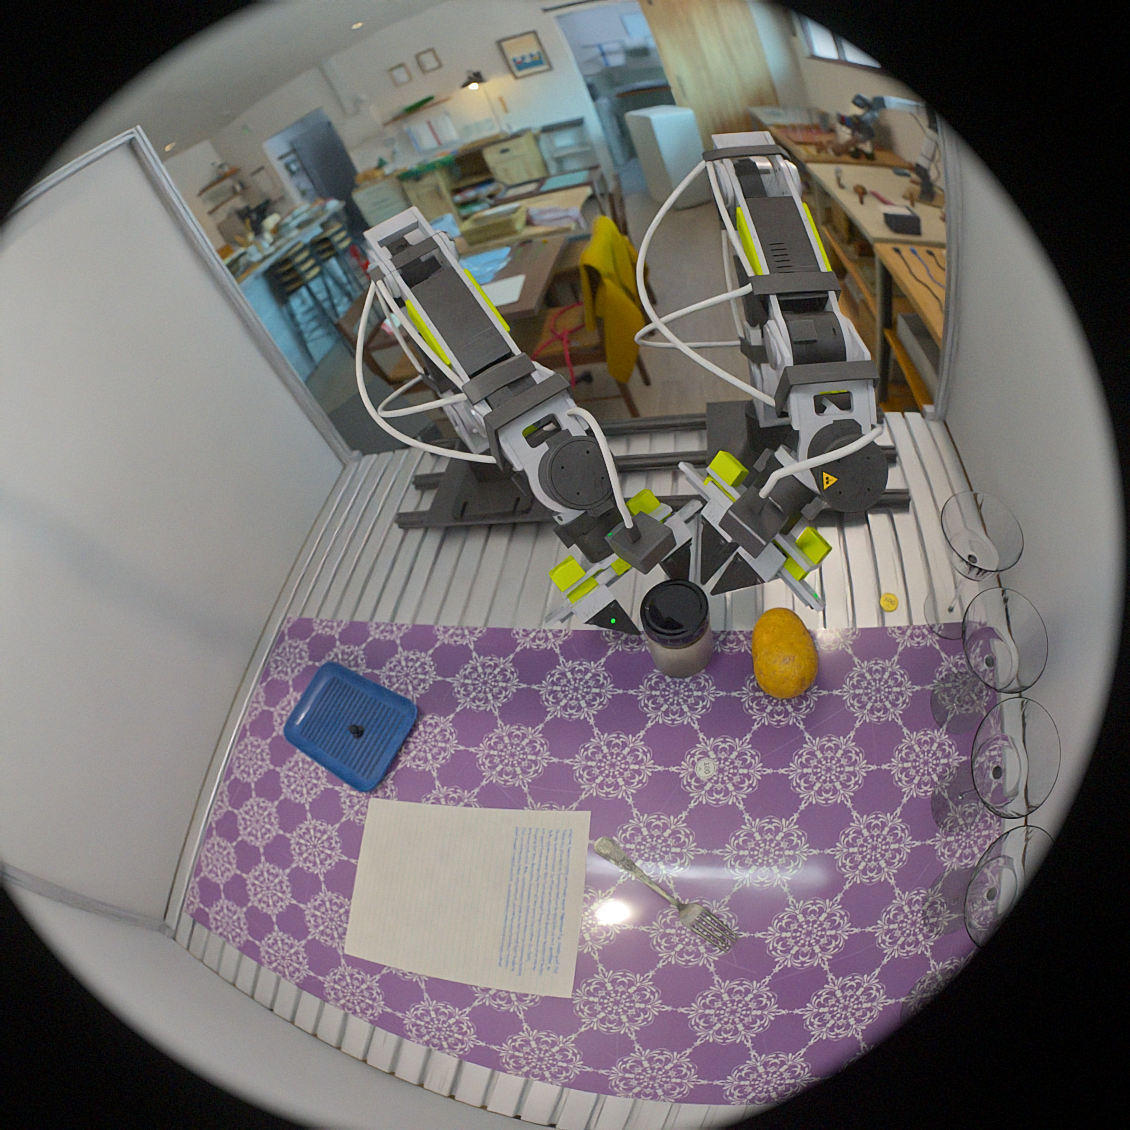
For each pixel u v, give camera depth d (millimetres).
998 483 481
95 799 541
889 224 1240
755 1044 312
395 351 3480
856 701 498
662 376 2360
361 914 534
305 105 3798
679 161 3281
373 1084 345
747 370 2201
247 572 871
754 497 401
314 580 927
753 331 551
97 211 505
